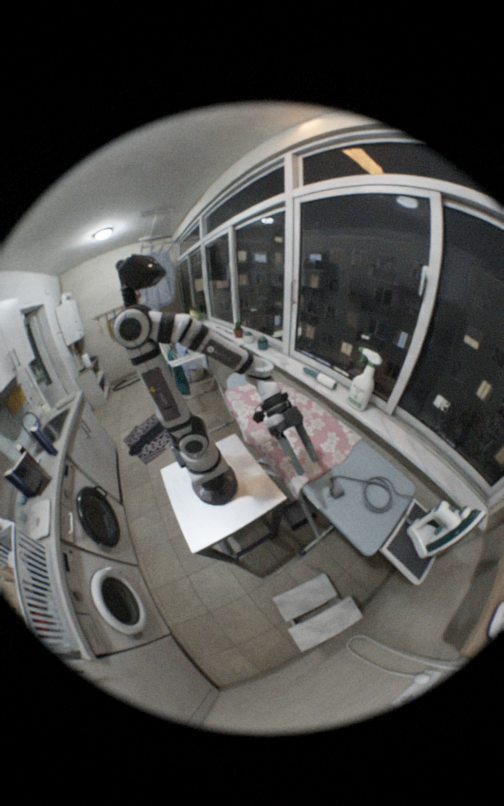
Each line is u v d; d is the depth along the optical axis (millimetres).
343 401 844
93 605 256
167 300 1853
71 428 852
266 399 399
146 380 292
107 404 2471
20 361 438
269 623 709
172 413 354
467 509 241
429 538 358
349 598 561
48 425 854
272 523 876
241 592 891
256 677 315
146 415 2239
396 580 708
